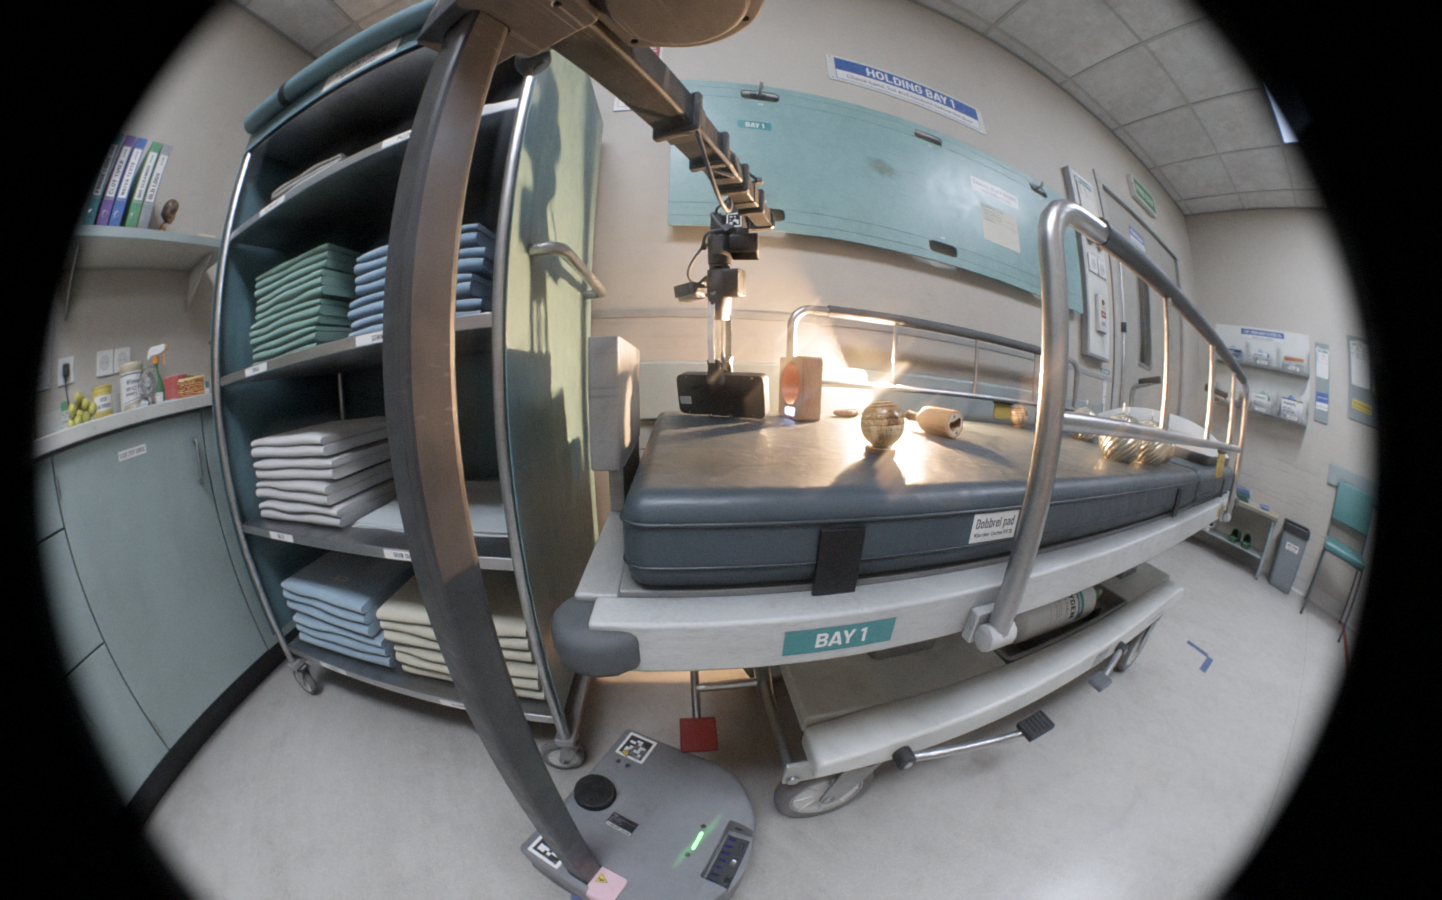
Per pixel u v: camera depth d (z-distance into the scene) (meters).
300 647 0.563
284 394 0.627
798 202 0.896
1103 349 1.063
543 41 0.154
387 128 0.480
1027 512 0.241
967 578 0.309
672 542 0.285
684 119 0.302
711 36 0.172
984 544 0.313
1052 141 0.858
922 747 0.443
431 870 0.314
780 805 0.521
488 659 0.224
